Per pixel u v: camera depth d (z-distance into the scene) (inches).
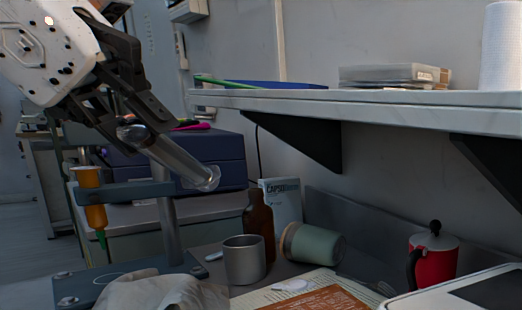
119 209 33.87
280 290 25.51
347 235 34.43
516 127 9.71
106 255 29.57
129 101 13.85
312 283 26.51
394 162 30.06
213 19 51.56
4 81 143.74
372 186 32.70
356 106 14.35
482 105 10.33
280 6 37.95
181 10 52.87
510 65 10.68
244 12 44.38
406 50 26.93
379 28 28.50
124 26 91.22
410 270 19.05
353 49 31.17
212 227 34.79
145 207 34.87
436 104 11.51
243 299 24.12
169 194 25.78
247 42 45.26
